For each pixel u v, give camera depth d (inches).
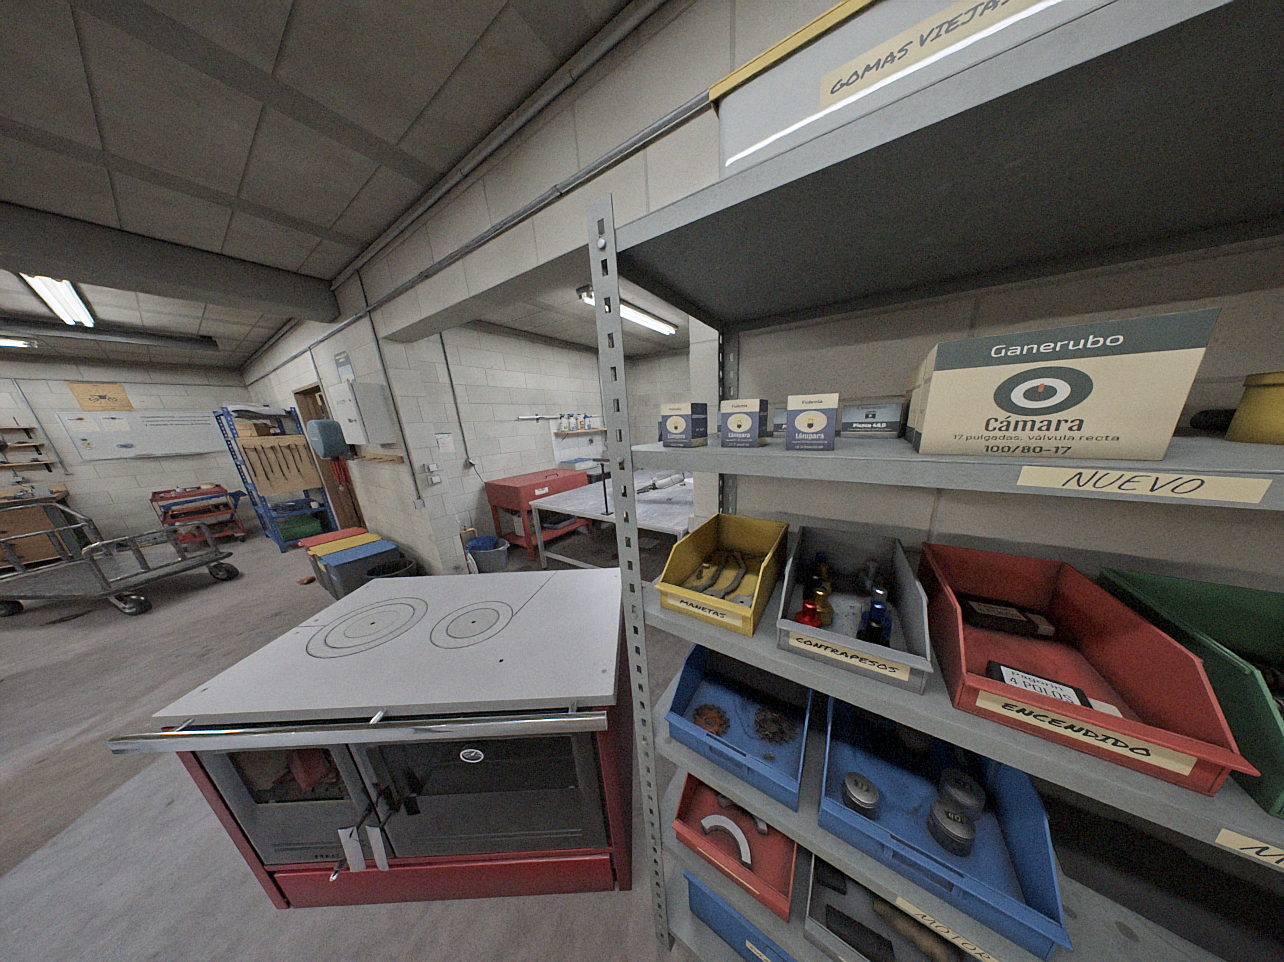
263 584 97.61
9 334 99.14
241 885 32.87
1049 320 18.31
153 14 25.23
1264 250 14.47
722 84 11.27
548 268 38.76
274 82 30.48
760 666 14.92
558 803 27.53
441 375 95.89
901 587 16.61
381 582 44.15
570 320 106.58
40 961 28.56
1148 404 7.92
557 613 35.50
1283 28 6.82
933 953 18.08
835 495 26.82
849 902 20.51
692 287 19.41
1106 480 7.84
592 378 150.40
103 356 130.19
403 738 22.61
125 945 29.27
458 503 103.77
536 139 33.63
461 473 103.65
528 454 124.54
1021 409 9.17
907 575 15.67
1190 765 8.83
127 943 29.38
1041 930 11.55
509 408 115.80
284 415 116.97
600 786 28.09
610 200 12.87
